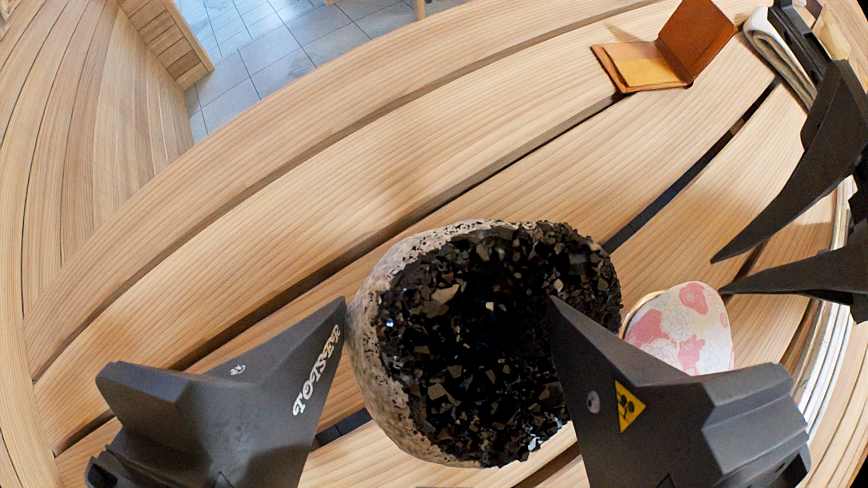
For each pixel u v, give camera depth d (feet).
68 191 1.504
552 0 1.087
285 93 0.984
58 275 0.836
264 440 0.234
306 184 0.864
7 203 0.861
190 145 4.489
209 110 4.949
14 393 0.544
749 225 0.249
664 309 0.601
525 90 0.927
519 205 0.808
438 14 1.070
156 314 0.768
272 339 0.301
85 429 0.677
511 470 0.612
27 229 1.013
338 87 0.972
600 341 0.285
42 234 1.142
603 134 0.865
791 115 0.883
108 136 2.252
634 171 0.822
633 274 0.733
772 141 0.840
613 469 0.229
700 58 0.806
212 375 0.235
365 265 0.782
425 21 1.059
